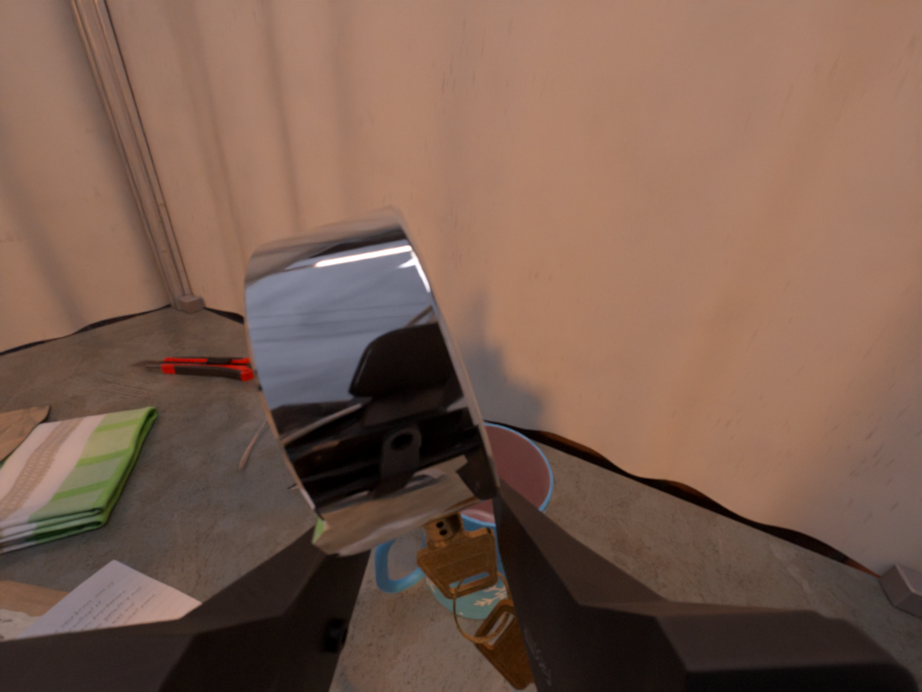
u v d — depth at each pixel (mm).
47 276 554
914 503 310
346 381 52
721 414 370
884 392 297
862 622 301
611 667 52
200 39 460
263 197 524
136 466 378
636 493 401
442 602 283
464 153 370
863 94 244
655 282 344
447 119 375
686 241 316
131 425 400
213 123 522
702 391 364
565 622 66
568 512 372
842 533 353
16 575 281
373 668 249
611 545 344
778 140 261
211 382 512
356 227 64
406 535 336
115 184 595
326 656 75
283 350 52
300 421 51
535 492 292
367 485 55
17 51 477
